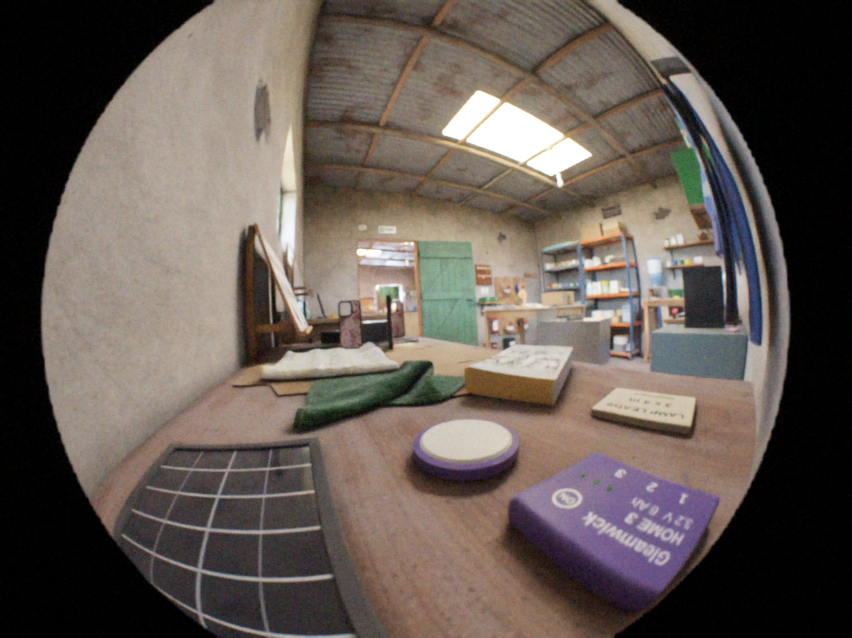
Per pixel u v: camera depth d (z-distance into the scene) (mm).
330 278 3635
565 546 56
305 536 78
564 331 1559
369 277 10212
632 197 2843
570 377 309
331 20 769
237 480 109
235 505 87
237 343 510
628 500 63
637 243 2950
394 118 2180
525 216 4820
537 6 561
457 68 1445
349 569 61
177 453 117
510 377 258
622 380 253
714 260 1663
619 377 266
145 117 78
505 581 56
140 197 130
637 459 105
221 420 211
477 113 2045
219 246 400
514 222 4900
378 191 3880
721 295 606
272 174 864
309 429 213
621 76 937
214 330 376
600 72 1026
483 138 2491
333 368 406
